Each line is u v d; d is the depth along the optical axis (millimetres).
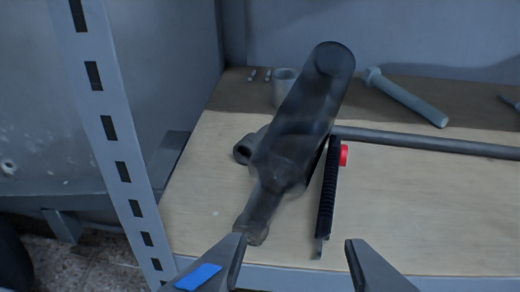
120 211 282
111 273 959
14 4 609
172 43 623
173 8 583
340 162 365
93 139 239
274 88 482
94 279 941
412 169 392
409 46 564
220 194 370
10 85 731
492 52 543
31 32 643
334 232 328
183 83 669
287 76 496
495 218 328
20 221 1039
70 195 676
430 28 540
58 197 688
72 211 776
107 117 225
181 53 632
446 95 519
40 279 931
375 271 104
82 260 991
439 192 362
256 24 582
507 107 491
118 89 211
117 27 617
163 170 584
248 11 571
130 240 305
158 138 758
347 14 550
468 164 394
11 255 674
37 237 1053
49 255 1000
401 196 360
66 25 189
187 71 653
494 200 347
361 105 499
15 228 1079
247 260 306
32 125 794
